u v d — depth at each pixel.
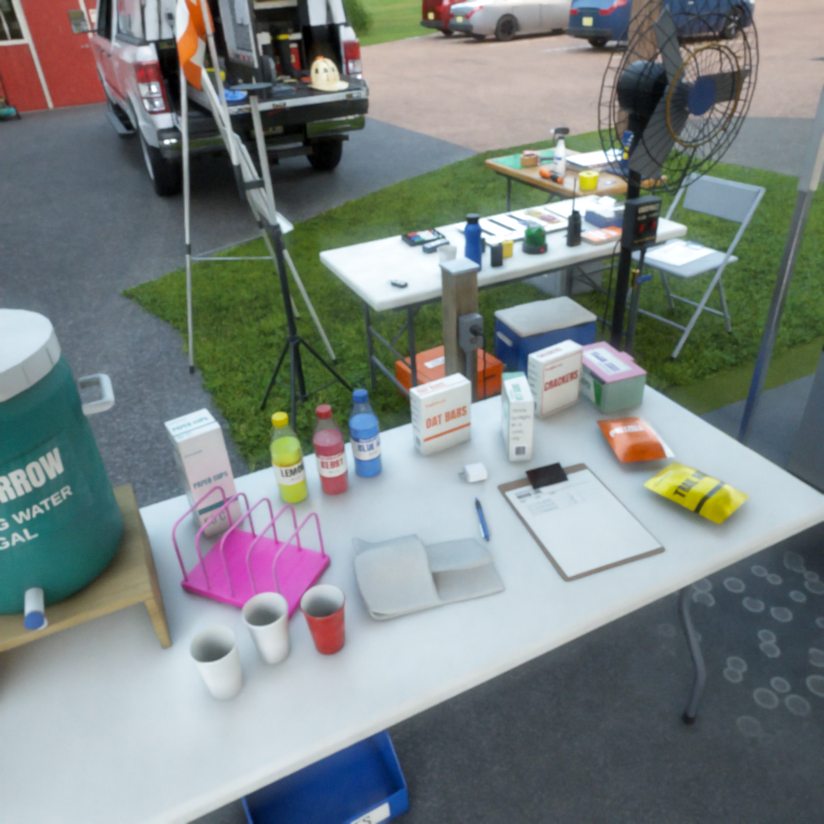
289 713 1.113
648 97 1.969
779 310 2.368
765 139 7.513
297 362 2.961
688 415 1.770
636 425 1.665
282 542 1.431
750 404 2.584
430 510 1.516
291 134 6.174
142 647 1.244
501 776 1.745
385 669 1.173
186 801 1.002
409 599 1.287
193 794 1.010
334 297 4.464
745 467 1.576
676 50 1.787
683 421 1.748
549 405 1.793
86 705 1.149
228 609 1.308
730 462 1.595
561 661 2.023
